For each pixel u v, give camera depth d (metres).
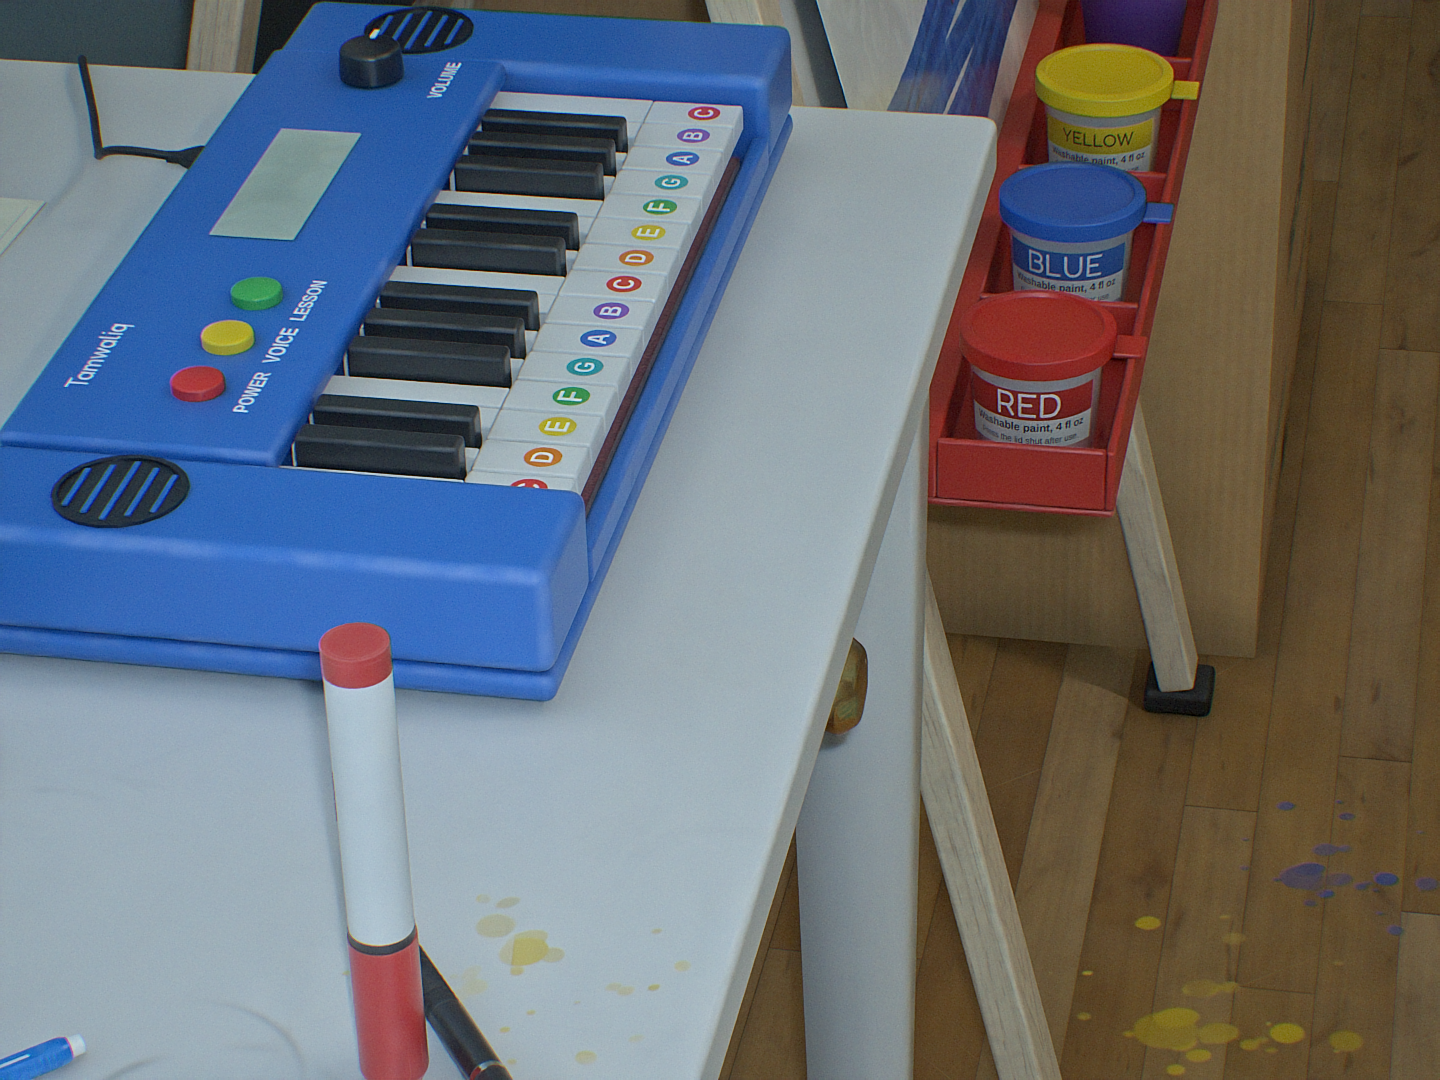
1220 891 2.180
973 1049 2.064
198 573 1.108
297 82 1.378
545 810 1.070
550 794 1.077
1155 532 2.272
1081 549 2.372
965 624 2.419
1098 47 1.923
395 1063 0.956
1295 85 2.294
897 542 1.481
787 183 1.412
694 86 1.381
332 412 1.174
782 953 2.142
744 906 1.029
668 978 1.002
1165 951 2.133
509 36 1.413
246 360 1.196
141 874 1.049
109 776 1.091
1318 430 2.634
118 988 1.005
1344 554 2.493
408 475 1.157
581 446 1.169
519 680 1.106
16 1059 0.971
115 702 1.124
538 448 1.166
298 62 1.393
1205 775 2.280
